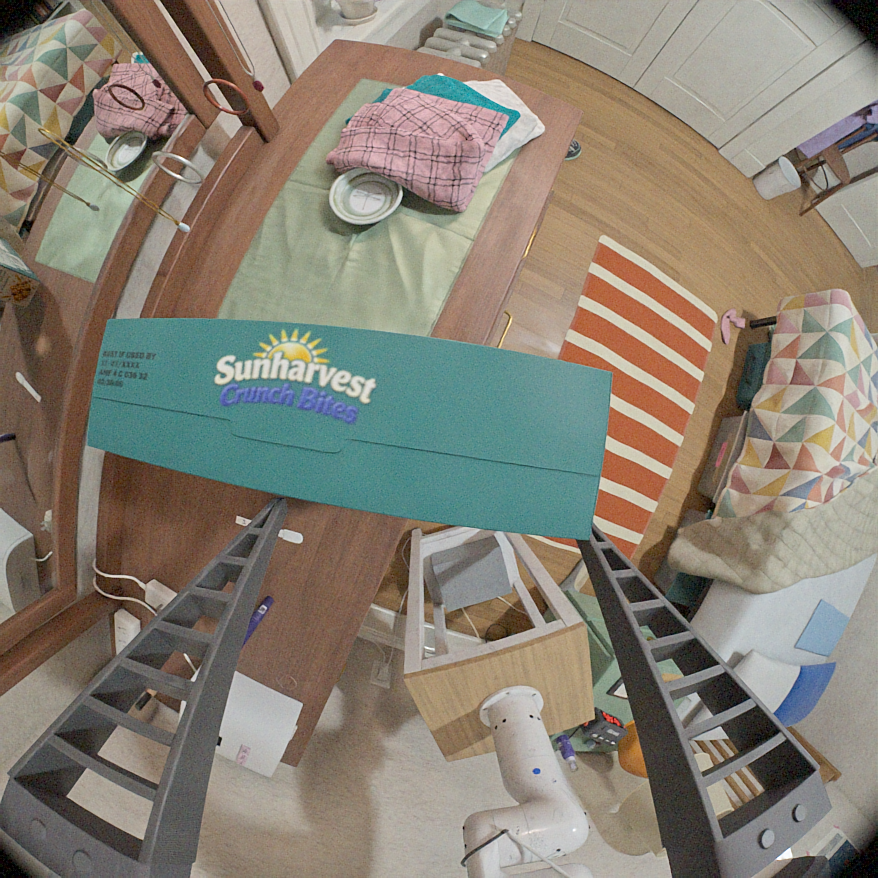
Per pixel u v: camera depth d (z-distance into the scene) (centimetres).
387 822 48.0
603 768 77.3
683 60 75.2
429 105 31.7
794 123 64.8
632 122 112.9
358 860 36.5
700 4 41.5
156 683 5.0
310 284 40.7
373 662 103.0
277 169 38.3
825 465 72.8
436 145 32.3
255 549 8.8
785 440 87.9
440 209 40.1
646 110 111.7
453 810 55.5
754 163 104.2
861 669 69.7
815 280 124.8
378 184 38.4
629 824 53.1
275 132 36.9
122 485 41.0
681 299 124.1
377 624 123.2
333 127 37.7
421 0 45.2
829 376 72.7
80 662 40.8
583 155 115.7
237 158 34.6
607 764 79.4
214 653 5.8
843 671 80.1
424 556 117.2
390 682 96.6
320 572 45.3
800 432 82.0
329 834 40.6
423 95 32.3
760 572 80.6
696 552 112.3
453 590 108.4
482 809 57.2
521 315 124.0
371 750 67.9
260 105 30.4
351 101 37.1
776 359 99.4
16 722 19.9
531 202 40.4
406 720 82.9
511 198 40.2
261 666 47.1
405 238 40.5
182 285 39.1
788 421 88.1
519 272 61.9
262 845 32.5
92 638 45.3
